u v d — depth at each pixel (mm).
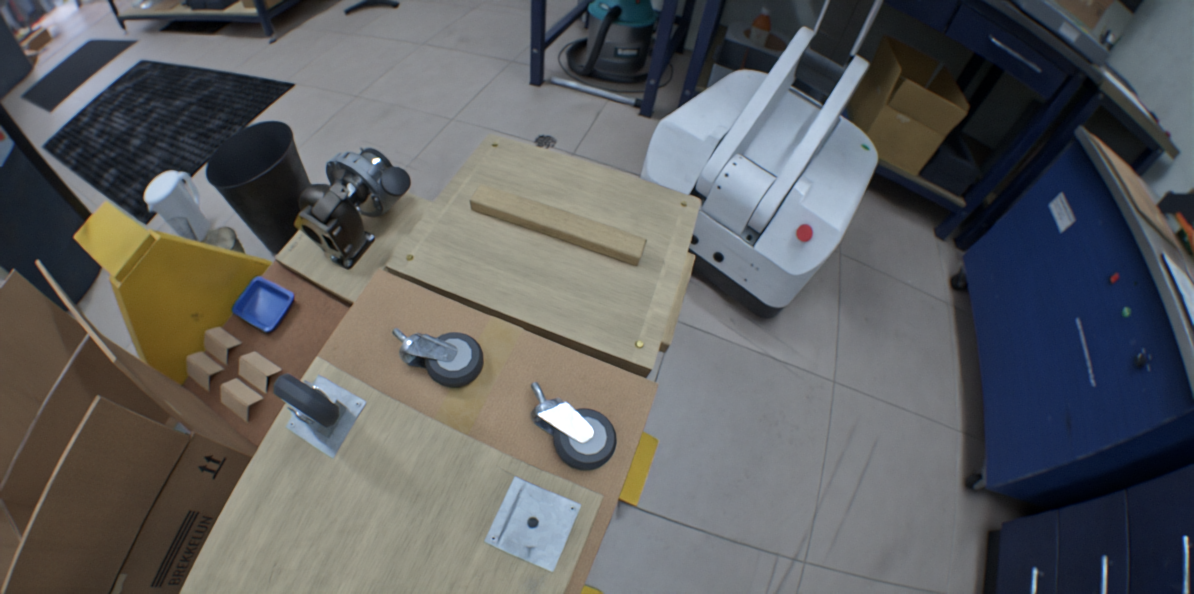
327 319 950
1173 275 390
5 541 298
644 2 1536
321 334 928
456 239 702
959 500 879
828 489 915
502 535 423
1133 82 757
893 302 1229
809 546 841
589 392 549
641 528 868
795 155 895
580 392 549
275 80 1704
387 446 467
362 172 922
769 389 1055
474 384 545
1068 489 628
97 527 320
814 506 893
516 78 1730
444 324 588
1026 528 660
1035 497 719
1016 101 1331
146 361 725
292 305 962
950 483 907
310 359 893
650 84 1504
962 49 1329
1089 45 614
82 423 297
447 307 603
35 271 845
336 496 429
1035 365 763
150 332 722
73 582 276
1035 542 613
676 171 1039
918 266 1324
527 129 1541
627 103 1649
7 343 384
